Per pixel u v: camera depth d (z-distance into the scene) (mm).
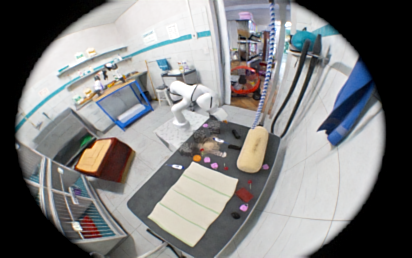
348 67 147
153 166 1325
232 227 360
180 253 545
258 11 1849
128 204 484
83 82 1474
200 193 509
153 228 381
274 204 404
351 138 149
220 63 1374
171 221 409
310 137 411
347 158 145
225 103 2077
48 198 311
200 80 1743
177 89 595
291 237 146
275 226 257
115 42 1495
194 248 295
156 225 395
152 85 2341
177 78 1954
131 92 2125
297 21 400
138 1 624
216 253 265
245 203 439
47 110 1035
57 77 963
